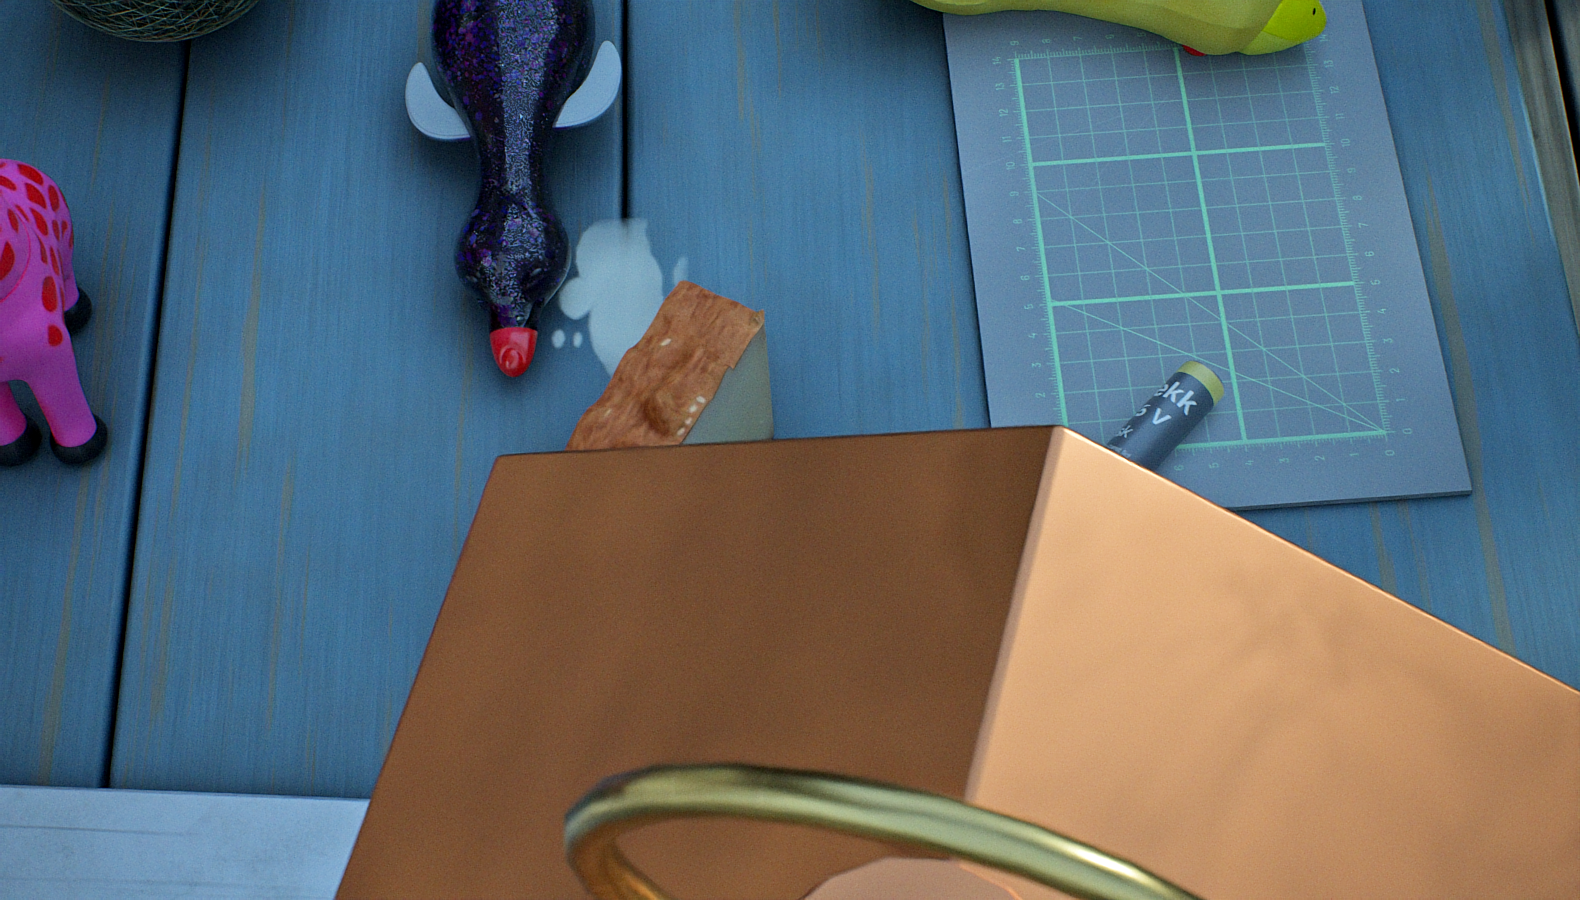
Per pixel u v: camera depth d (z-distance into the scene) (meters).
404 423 0.665
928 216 0.694
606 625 0.347
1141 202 0.691
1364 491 0.644
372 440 0.663
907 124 0.710
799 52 0.724
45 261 0.618
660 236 0.693
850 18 0.730
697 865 0.314
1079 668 0.311
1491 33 0.721
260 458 0.661
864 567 0.327
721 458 0.353
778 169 0.703
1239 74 0.712
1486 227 0.687
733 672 0.329
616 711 0.337
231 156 0.711
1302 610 0.332
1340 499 0.643
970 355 0.671
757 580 0.336
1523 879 0.336
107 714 0.626
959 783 0.299
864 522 0.331
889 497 0.331
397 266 0.690
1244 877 0.313
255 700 0.626
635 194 0.700
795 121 0.712
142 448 0.668
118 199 0.704
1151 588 0.321
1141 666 0.316
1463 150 0.700
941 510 0.325
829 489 0.338
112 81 0.726
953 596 0.316
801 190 0.700
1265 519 0.644
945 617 0.315
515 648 0.355
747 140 0.709
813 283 0.684
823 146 0.707
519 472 0.376
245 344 0.679
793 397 0.666
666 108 0.715
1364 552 0.638
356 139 0.713
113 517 0.653
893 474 0.333
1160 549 0.324
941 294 0.681
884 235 0.691
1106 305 0.674
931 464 0.331
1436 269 0.681
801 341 0.675
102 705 0.627
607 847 0.238
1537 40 1.610
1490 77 0.713
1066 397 0.660
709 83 0.719
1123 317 0.672
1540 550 0.637
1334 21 0.721
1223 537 0.330
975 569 0.316
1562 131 1.574
